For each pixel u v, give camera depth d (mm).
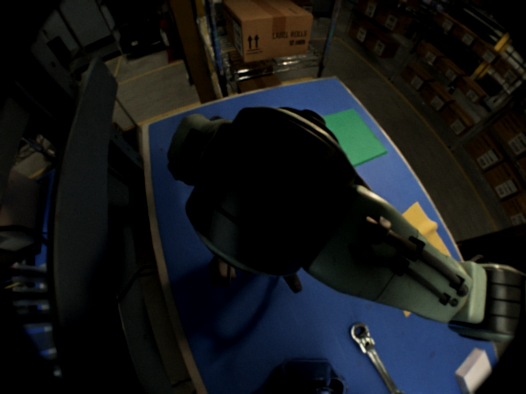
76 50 722
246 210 66
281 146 65
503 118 1100
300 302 357
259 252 67
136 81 2033
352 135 538
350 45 2589
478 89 1289
